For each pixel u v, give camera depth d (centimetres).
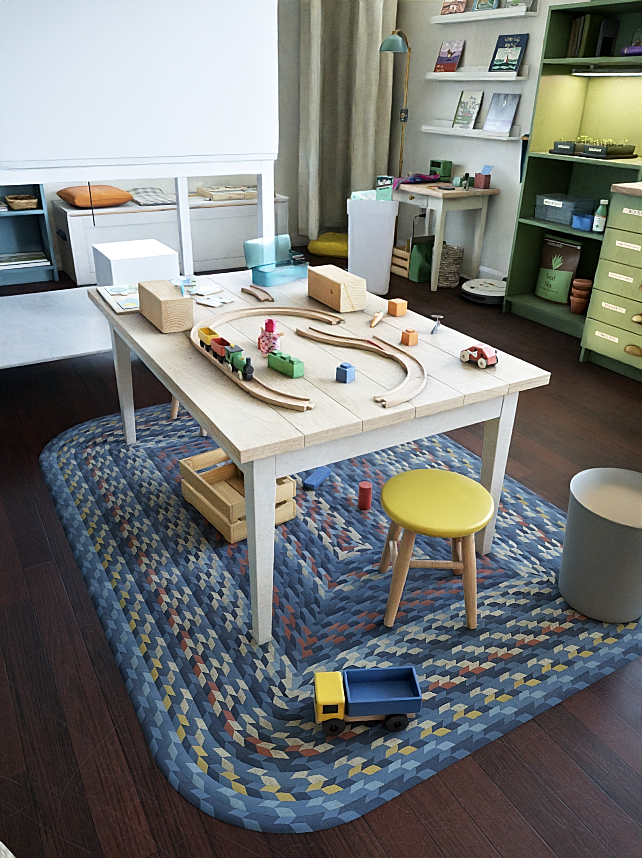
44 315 286.1
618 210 278.2
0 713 133.6
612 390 285.0
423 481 157.7
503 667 146.2
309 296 208.6
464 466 224.0
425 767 124.3
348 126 500.9
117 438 236.8
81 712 134.2
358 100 442.6
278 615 159.2
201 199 444.6
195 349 164.9
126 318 185.6
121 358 216.9
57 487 207.9
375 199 398.1
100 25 202.2
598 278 293.8
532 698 139.0
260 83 233.7
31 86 199.7
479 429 249.7
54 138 208.4
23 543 182.9
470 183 415.7
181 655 147.6
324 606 162.3
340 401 139.3
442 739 129.7
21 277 415.7
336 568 175.4
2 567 173.7
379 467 222.1
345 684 130.0
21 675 142.3
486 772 124.2
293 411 134.6
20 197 414.2
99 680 141.5
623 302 285.6
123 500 201.7
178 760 124.6
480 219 415.6
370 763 124.8
